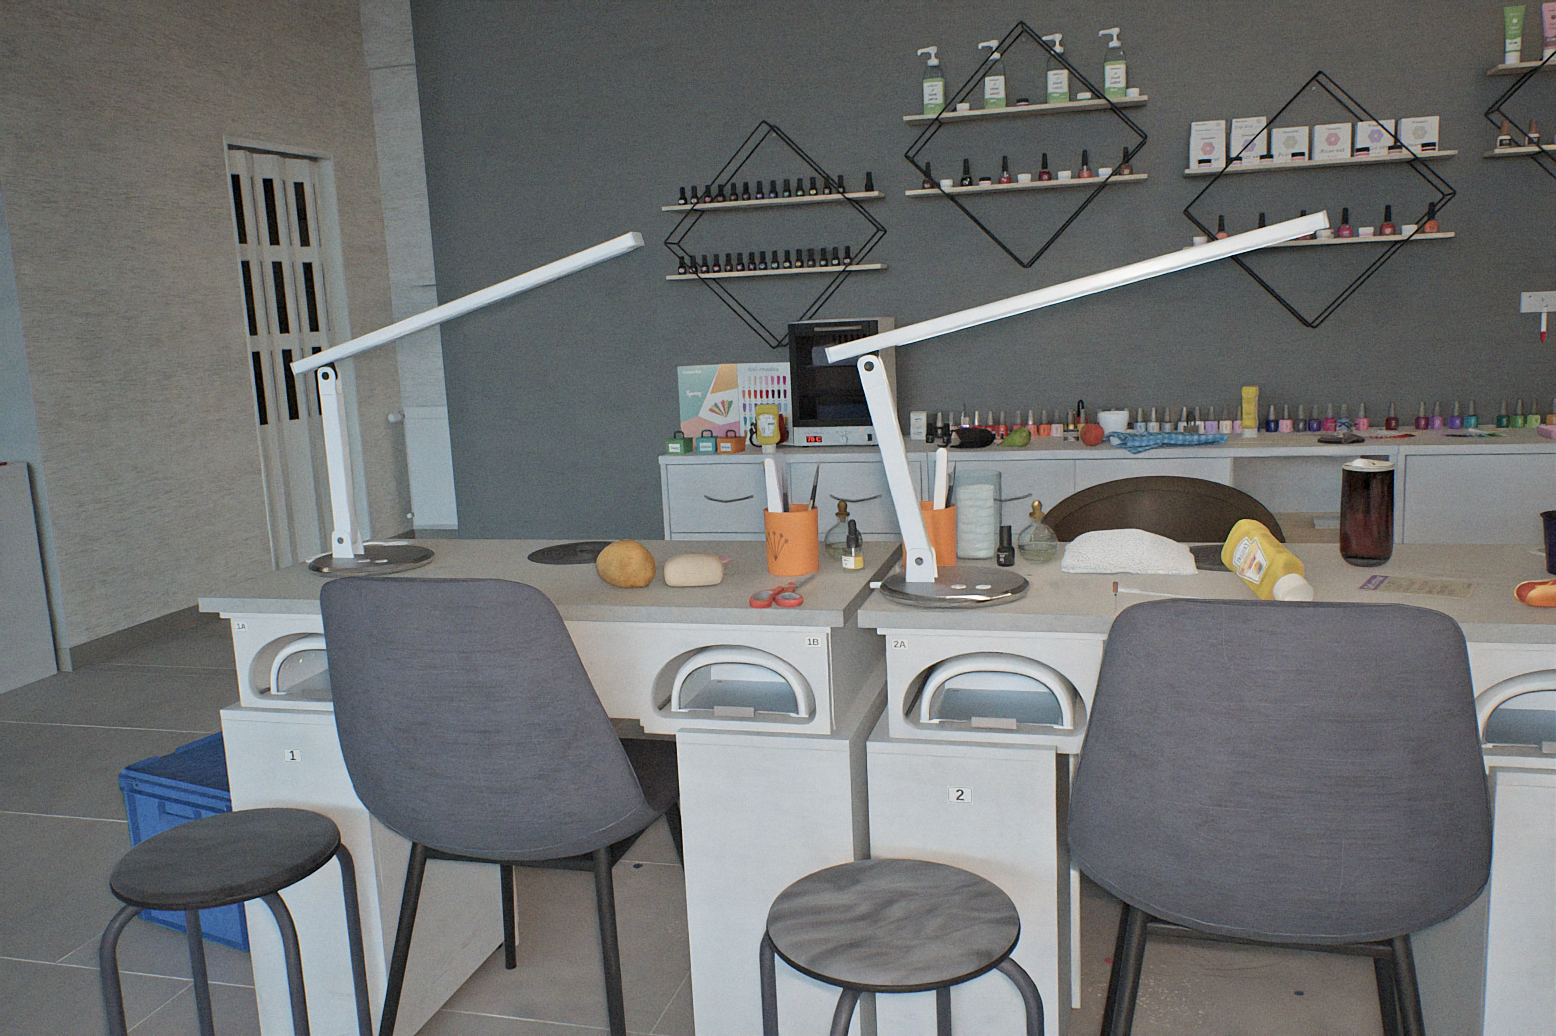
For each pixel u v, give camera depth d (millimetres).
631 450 4406
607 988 1839
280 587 2036
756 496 3839
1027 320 3970
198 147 5233
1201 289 3817
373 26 6326
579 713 1708
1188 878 1468
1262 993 2161
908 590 1728
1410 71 3569
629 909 2573
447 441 6518
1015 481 3621
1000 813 1716
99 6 4730
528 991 2282
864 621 1704
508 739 1707
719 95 4106
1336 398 3770
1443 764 1356
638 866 2765
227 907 2483
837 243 4087
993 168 3917
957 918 1530
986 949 1457
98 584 4723
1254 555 1642
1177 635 1370
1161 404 3906
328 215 6154
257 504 5586
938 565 1888
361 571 2072
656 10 4113
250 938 2104
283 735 2013
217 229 5342
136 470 4904
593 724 1719
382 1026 1929
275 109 5706
